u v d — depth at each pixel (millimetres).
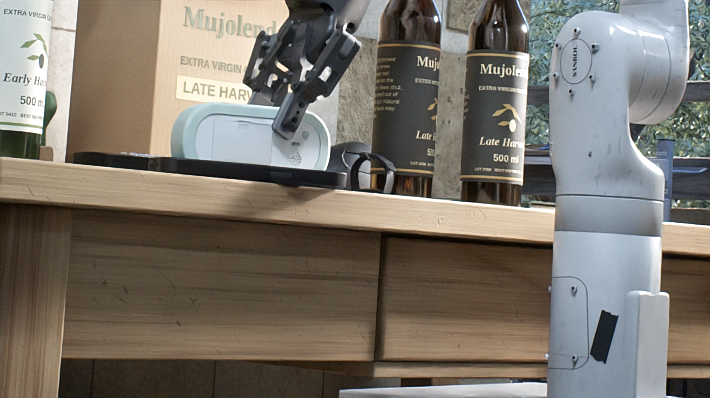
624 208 1556
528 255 1857
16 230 1424
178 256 1552
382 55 1864
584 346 1545
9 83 1488
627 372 1536
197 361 2442
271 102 1727
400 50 1851
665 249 1933
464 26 2831
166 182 1477
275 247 1628
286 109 1669
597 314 1545
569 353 1552
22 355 1422
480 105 1882
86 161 1748
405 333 1729
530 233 1784
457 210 1713
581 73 1581
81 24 2147
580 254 1559
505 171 1871
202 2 2091
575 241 1564
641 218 1559
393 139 1840
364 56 2678
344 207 1613
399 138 1839
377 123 1856
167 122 2047
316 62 1668
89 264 1488
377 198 1642
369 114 2678
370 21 2698
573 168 1577
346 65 1671
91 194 1425
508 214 1763
